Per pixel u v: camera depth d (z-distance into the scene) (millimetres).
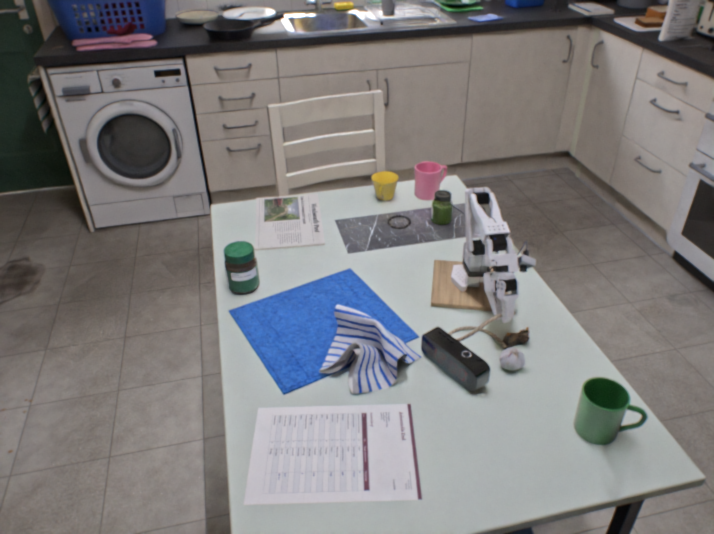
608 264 2855
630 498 1002
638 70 2844
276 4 3280
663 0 3317
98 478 1914
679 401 2148
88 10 2746
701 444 1993
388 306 1412
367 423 1129
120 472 1932
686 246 2684
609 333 2452
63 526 1779
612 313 2556
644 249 2957
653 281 2739
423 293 1458
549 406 1160
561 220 3195
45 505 1837
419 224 1725
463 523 961
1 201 3449
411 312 1399
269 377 1233
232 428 1125
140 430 2071
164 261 2923
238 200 3323
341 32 2906
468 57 3102
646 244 2993
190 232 3142
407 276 1517
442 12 3231
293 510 984
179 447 2010
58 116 2805
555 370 1239
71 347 2423
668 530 1745
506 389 1197
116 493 1868
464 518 968
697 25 2891
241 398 1186
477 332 1339
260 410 1160
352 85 3042
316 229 1699
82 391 2224
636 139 2929
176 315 2582
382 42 2956
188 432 2061
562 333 1333
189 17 3144
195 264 2898
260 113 3012
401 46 2989
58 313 2603
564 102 3381
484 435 1104
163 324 2533
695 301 2616
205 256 2954
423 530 952
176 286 2754
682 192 2660
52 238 3110
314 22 3239
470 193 1334
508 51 3134
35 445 2024
